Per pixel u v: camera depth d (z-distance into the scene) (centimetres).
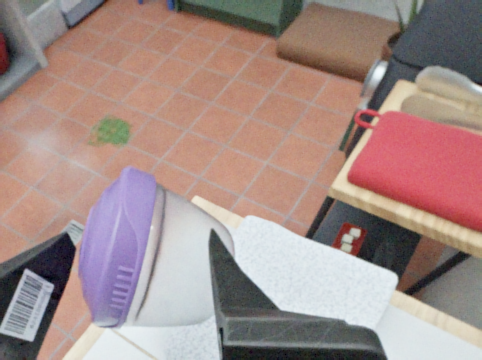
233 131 146.3
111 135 152.5
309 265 28.4
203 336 26.6
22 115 164.5
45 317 11.3
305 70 158.4
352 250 94.4
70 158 148.9
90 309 12.1
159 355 30.4
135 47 179.2
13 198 142.2
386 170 33.3
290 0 158.4
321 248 29.0
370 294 26.8
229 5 166.9
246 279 8.1
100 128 155.2
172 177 138.6
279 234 30.0
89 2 191.4
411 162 33.3
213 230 11.3
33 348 10.9
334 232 97.7
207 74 164.1
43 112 163.9
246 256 29.3
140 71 170.1
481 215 30.7
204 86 160.6
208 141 145.2
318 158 135.4
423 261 112.5
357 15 157.3
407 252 92.8
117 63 174.8
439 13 35.7
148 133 150.8
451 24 35.7
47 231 133.1
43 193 141.7
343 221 98.9
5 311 9.5
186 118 152.5
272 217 125.6
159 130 150.9
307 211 125.3
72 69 176.4
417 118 35.1
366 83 52.2
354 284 27.5
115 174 142.3
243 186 133.1
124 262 10.1
